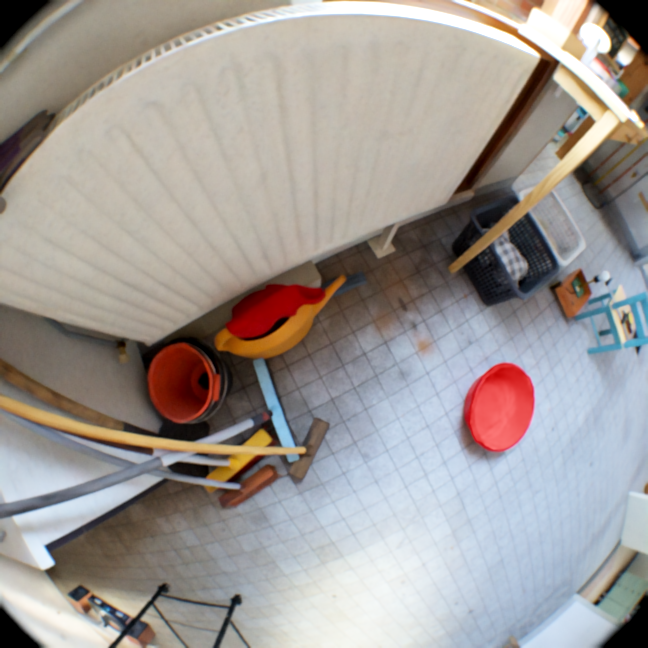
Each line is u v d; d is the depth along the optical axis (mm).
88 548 808
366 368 1068
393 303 1119
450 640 698
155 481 633
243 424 753
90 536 837
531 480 952
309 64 222
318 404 1041
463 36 185
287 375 1061
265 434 908
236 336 754
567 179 1354
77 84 121
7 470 167
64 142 135
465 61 244
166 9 99
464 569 860
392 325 1101
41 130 106
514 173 1119
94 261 329
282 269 790
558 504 903
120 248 349
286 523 939
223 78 196
